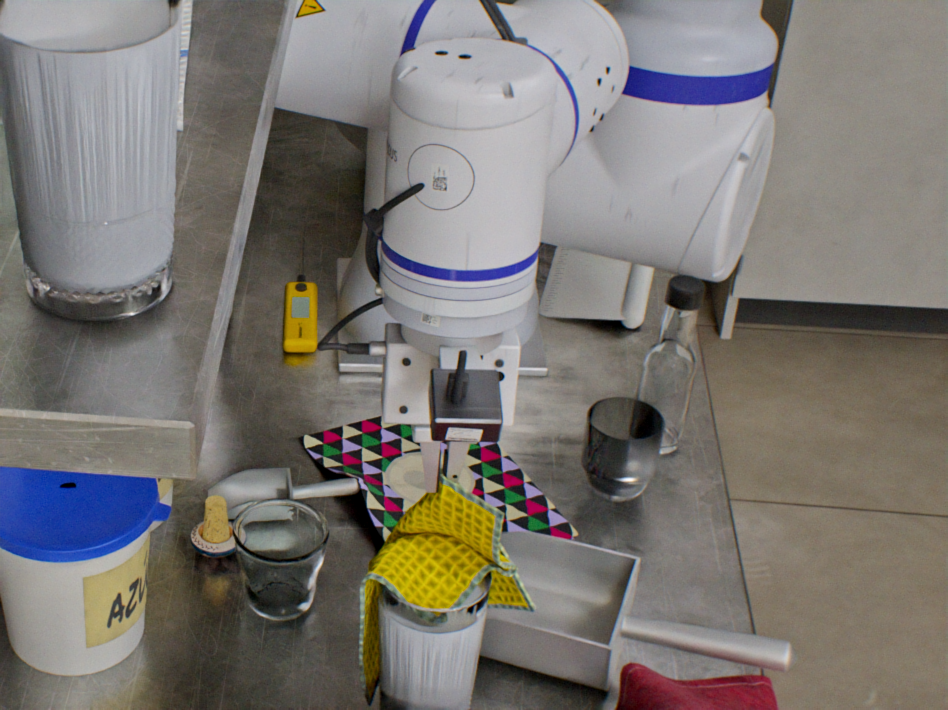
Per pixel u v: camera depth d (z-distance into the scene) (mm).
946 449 3038
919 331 3322
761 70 1498
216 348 760
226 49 980
